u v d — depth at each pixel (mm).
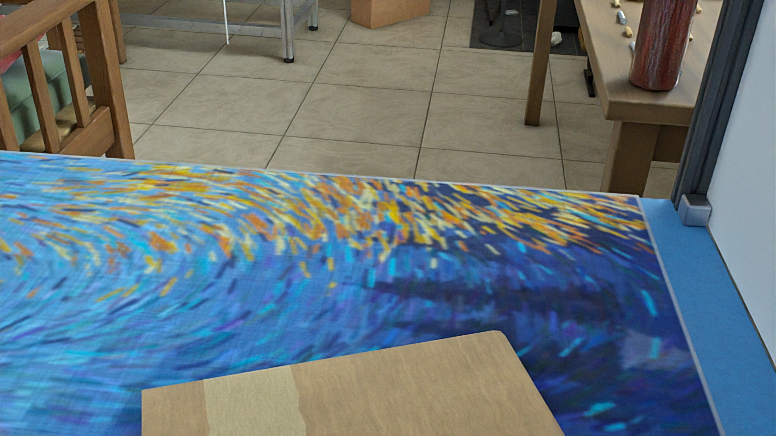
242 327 460
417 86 2845
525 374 427
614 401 416
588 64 2922
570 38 3330
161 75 2869
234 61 3009
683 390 425
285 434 386
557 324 470
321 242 538
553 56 3151
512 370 429
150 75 2866
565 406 412
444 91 2813
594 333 464
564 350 450
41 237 534
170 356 437
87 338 448
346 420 395
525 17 3562
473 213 576
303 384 416
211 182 605
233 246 531
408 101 2727
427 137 2488
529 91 2518
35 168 616
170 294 484
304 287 494
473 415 400
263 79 2862
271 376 420
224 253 524
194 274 503
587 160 2383
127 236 538
